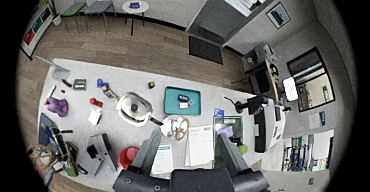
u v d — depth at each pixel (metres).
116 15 1.467
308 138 2.589
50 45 0.657
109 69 0.431
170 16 1.701
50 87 0.224
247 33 1.934
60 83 0.271
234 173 0.071
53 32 0.683
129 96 0.351
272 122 0.607
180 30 2.034
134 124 0.334
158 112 0.479
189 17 1.729
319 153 1.467
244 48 2.436
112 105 0.394
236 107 0.698
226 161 0.096
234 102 0.714
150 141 0.107
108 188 0.238
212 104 0.623
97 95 0.372
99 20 1.301
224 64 2.261
